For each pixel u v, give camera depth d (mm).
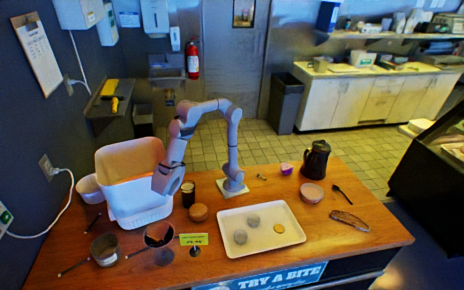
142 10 2561
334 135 3482
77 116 1440
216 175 1366
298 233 1063
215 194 1246
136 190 916
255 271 936
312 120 3295
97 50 1921
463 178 1798
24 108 957
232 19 2924
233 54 3174
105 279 882
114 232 1043
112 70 2313
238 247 1001
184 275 903
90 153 1587
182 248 993
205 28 2923
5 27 891
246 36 3074
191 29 2859
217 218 1096
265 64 3294
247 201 1214
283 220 1121
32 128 997
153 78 2720
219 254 977
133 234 1038
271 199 1231
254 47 3175
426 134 2045
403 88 3289
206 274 909
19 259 855
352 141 3366
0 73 845
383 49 3529
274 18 2975
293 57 3315
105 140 1916
